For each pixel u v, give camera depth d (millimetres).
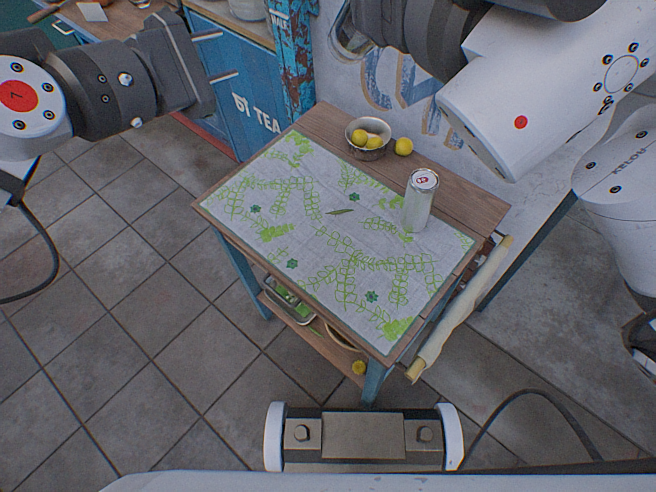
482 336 1436
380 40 330
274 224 829
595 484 63
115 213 1781
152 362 1419
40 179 1908
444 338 756
